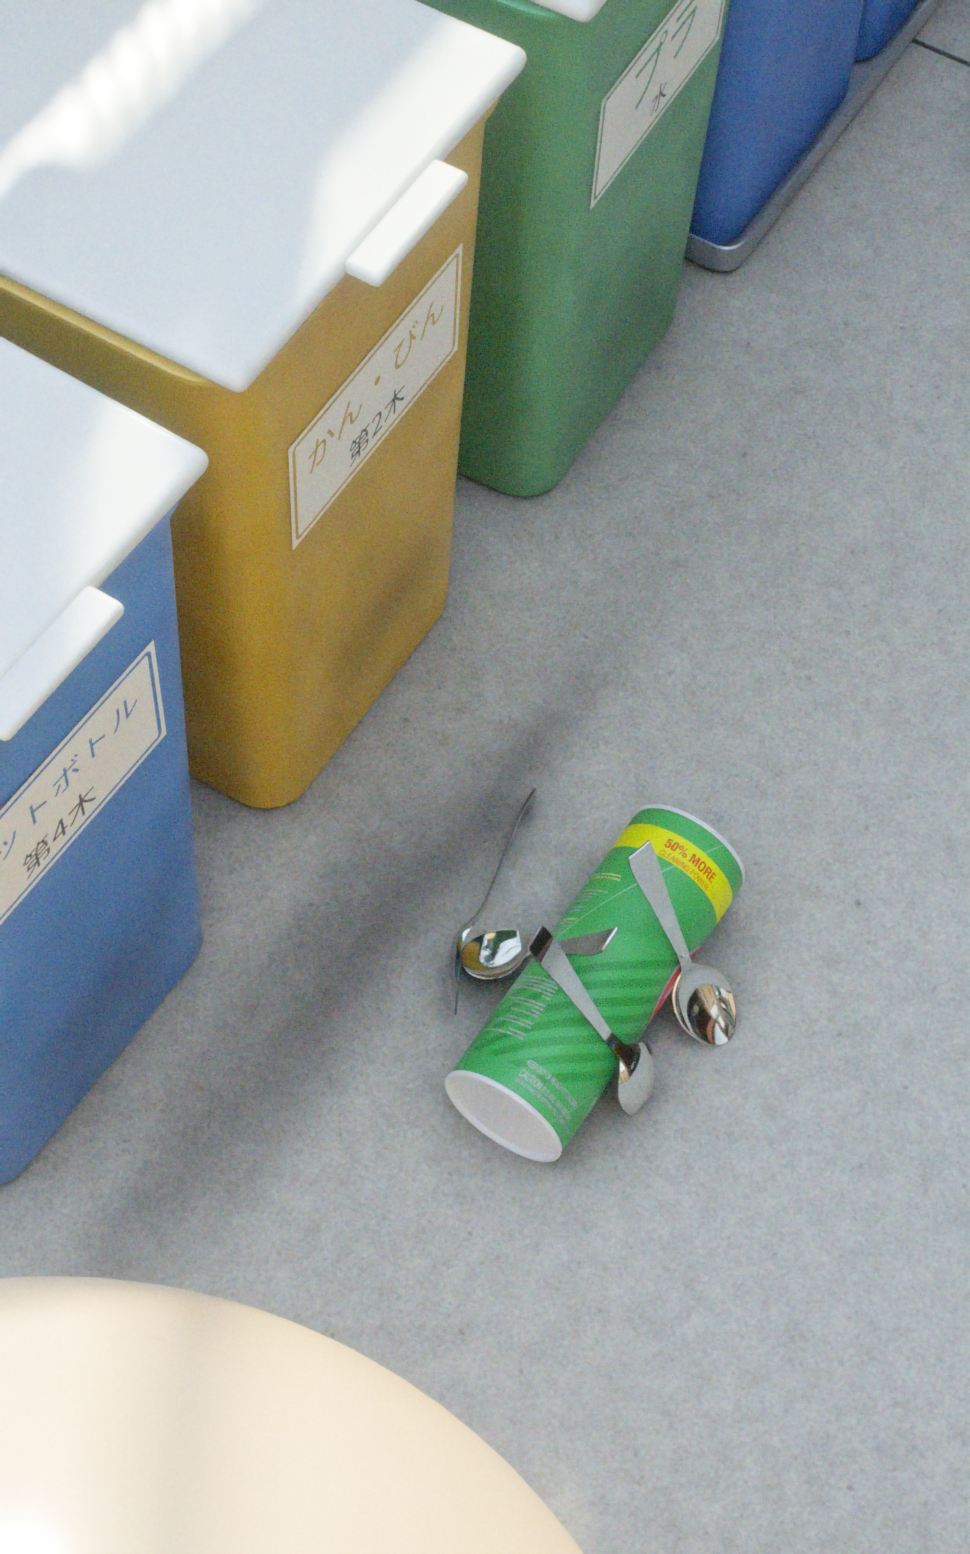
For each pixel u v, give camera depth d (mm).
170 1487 543
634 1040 1240
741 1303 1209
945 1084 1269
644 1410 1182
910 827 1345
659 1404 1184
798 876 1329
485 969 1289
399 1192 1237
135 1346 589
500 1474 622
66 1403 561
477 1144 1250
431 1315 1205
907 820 1347
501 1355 1195
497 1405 1183
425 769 1361
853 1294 1212
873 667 1397
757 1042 1280
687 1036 1281
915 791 1357
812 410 1490
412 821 1344
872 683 1392
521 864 1331
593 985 1223
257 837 1338
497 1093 1208
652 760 1365
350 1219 1229
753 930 1313
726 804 1351
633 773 1361
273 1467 559
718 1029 1278
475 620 1411
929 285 1541
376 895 1321
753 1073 1271
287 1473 559
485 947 1300
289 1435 572
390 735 1372
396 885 1324
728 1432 1177
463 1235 1226
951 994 1295
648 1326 1203
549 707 1382
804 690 1389
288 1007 1287
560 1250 1222
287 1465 562
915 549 1439
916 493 1459
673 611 1415
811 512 1452
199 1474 549
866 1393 1187
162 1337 596
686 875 1257
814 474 1466
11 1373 571
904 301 1534
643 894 1213
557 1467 1168
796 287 1539
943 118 1613
